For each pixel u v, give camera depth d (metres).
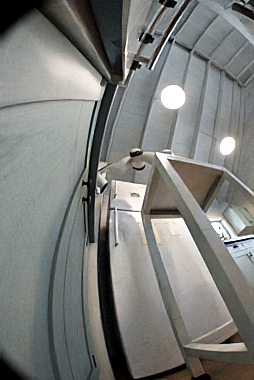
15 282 0.054
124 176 2.714
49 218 0.161
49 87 0.069
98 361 0.256
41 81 0.053
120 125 2.434
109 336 0.721
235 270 0.208
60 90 0.092
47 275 0.131
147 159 1.119
